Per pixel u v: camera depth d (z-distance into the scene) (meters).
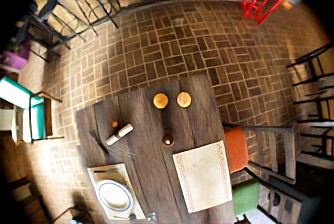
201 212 0.538
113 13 1.433
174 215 0.541
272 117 1.294
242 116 1.308
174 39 1.376
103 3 1.190
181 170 0.550
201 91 0.572
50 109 1.149
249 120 1.302
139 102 0.576
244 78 1.329
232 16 1.381
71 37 1.434
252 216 1.220
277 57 1.333
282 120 1.286
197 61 1.353
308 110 1.274
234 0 1.396
